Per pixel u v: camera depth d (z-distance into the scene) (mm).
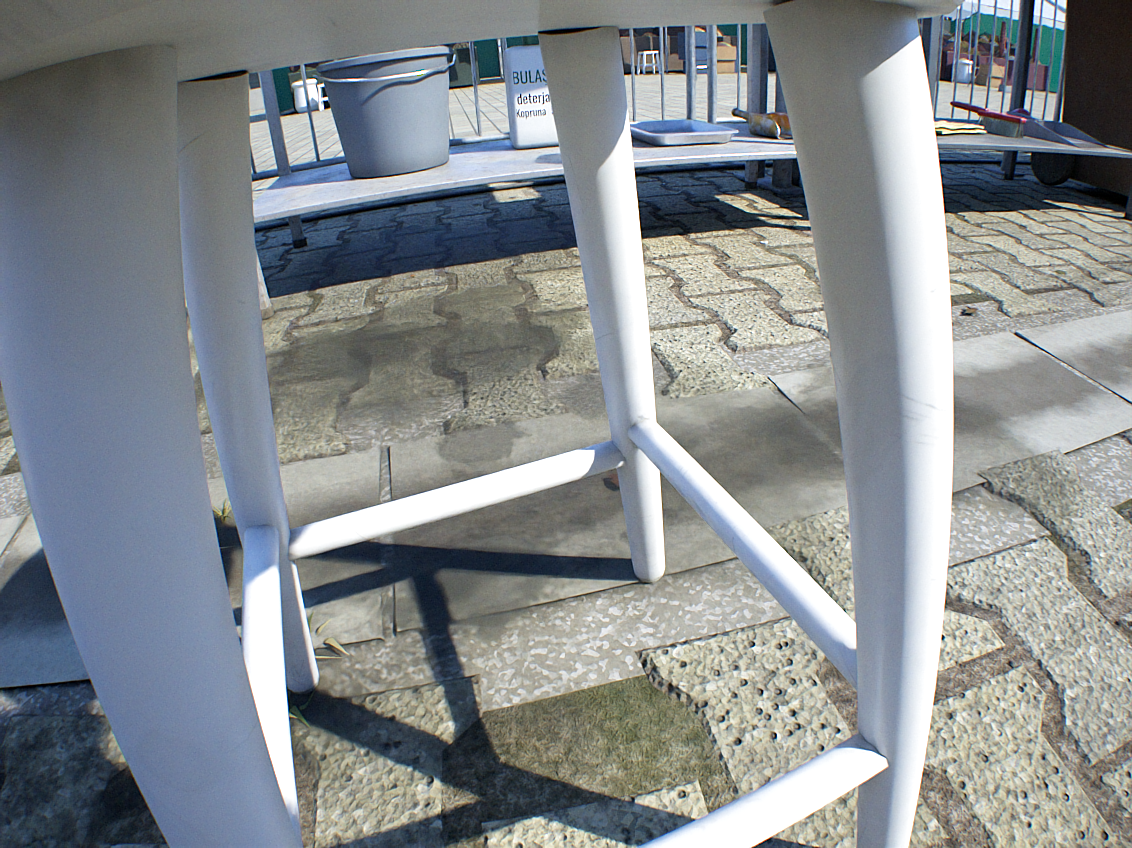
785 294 1083
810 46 121
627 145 284
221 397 280
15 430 86
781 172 1773
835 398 784
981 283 1107
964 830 321
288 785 209
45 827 337
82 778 376
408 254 1443
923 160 126
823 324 970
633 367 371
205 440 804
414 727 429
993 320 971
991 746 365
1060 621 442
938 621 192
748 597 522
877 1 109
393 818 368
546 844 351
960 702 400
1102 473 604
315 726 430
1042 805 319
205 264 238
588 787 385
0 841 320
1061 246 1330
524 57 1304
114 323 84
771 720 413
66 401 82
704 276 1179
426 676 475
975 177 2078
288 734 233
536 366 913
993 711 388
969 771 353
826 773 221
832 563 538
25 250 74
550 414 789
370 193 1113
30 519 659
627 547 584
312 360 980
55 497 87
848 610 491
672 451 371
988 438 681
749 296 1081
